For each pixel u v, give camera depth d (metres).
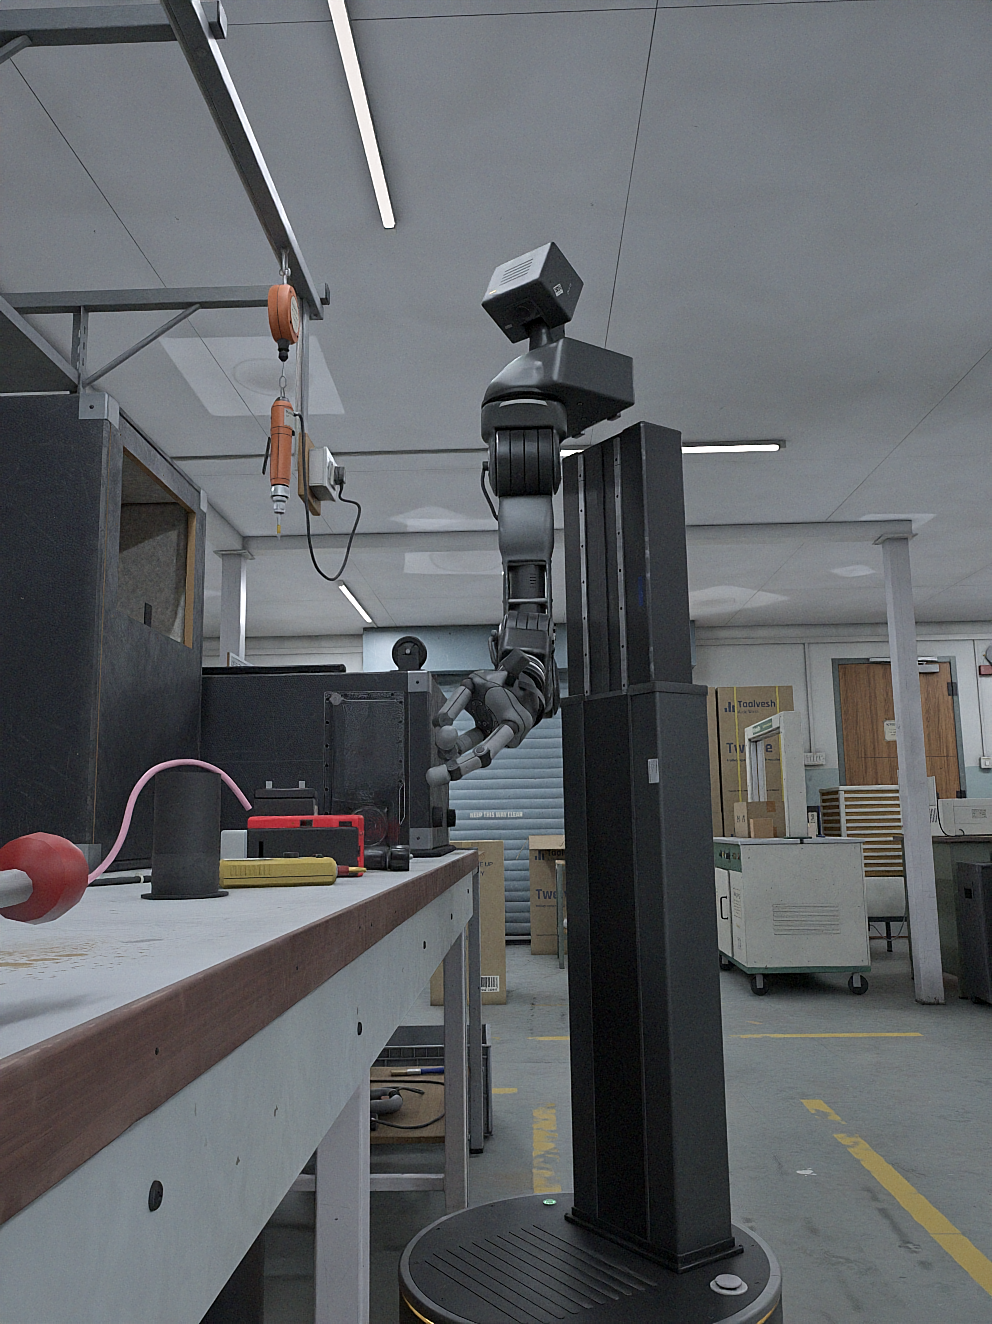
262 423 3.805
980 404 3.740
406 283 2.843
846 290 2.919
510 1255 1.476
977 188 2.456
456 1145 2.038
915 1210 2.296
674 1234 1.431
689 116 2.189
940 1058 3.748
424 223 2.561
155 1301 0.342
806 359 3.352
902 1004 4.852
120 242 2.622
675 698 1.560
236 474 4.347
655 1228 1.462
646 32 1.955
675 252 2.710
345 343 3.188
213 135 2.224
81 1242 0.288
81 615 1.278
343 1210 0.850
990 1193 2.393
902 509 4.993
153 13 1.534
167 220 2.531
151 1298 0.338
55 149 2.261
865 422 3.892
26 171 2.335
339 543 5.246
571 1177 2.549
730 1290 1.350
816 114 2.190
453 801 7.729
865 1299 1.875
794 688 7.819
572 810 1.681
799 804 5.271
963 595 6.944
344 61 1.970
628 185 2.423
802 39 1.979
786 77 2.079
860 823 6.490
